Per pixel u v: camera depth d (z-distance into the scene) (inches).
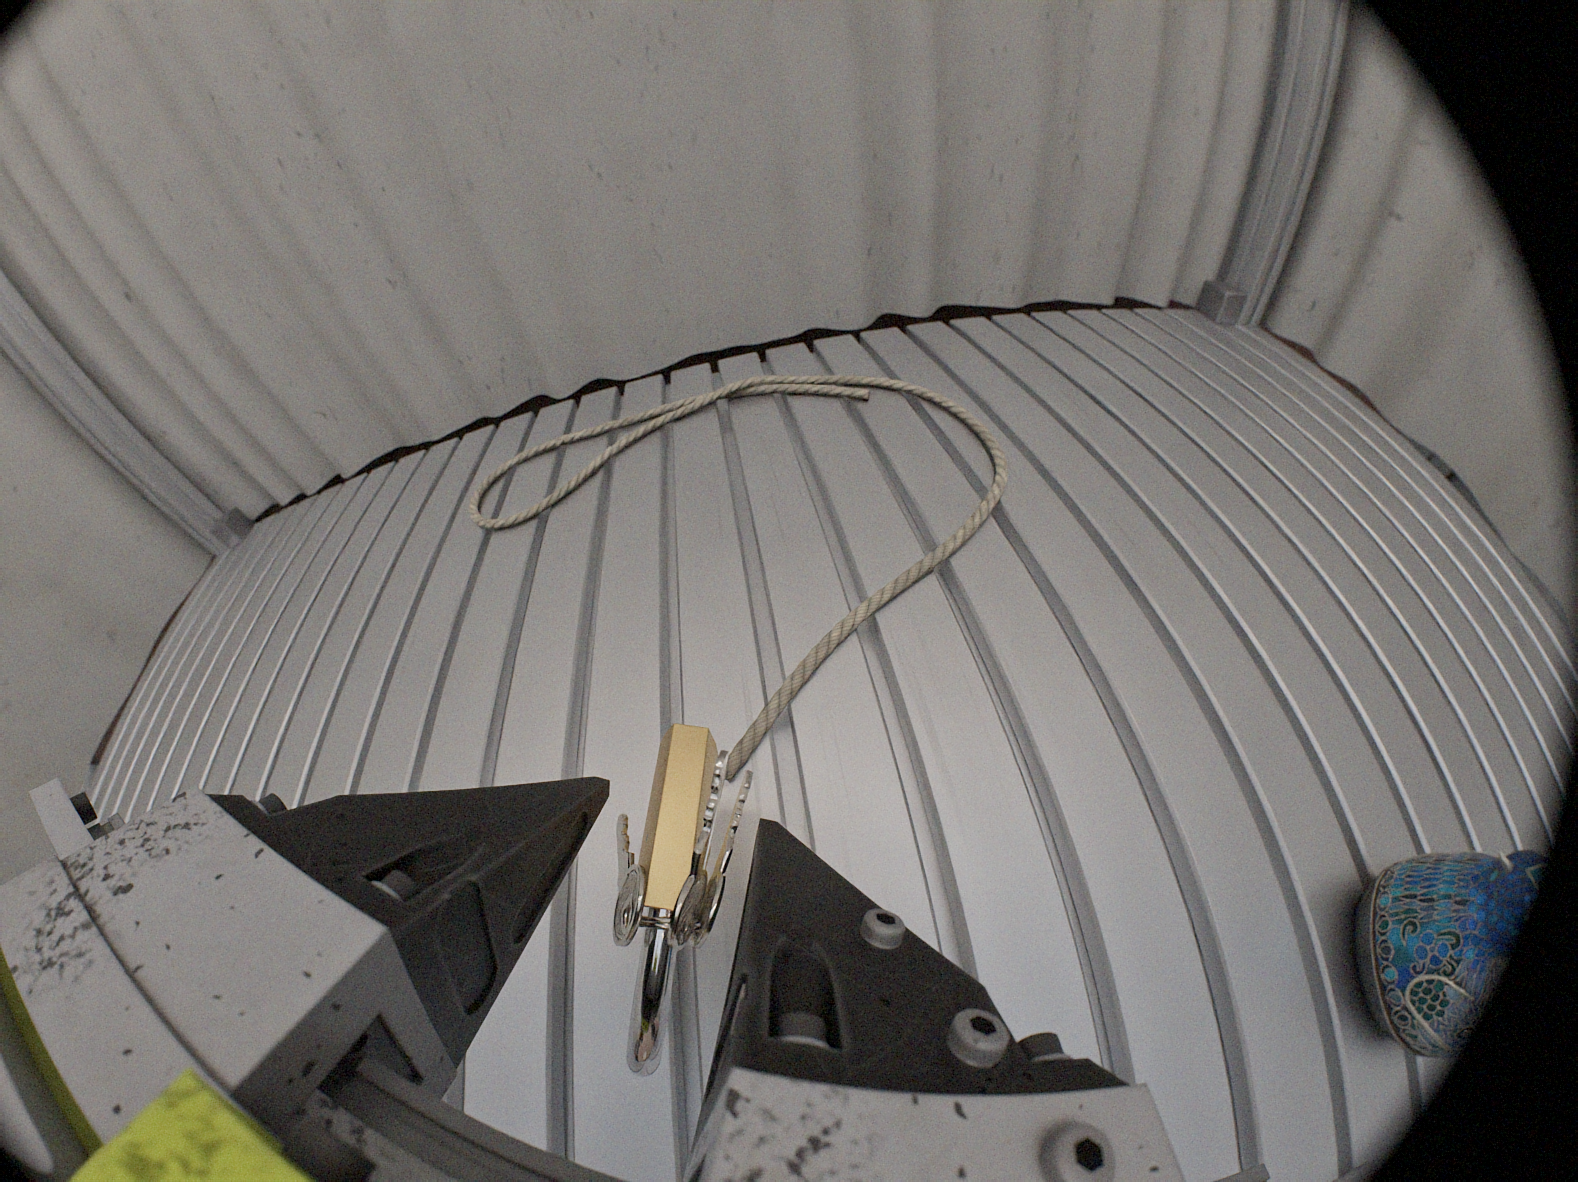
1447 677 2.88
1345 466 6.22
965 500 8.59
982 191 11.07
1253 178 7.78
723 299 14.12
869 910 2.30
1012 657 6.41
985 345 12.33
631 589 9.14
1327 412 7.39
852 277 13.06
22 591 8.39
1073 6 5.70
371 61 7.02
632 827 6.23
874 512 8.95
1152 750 4.93
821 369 14.02
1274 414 7.91
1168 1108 2.26
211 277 9.93
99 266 7.89
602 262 12.38
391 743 8.08
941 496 8.81
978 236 12.33
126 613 13.34
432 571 11.72
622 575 9.45
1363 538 5.12
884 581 7.87
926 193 10.92
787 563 8.64
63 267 7.13
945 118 9.29
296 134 7.71
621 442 12.39
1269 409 8.06
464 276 12.79
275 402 14.88
